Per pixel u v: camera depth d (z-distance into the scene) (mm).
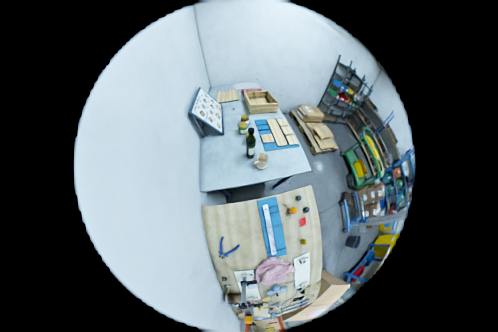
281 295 230
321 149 1514
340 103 1603
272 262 376
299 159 660
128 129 129
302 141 1751
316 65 846
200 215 506
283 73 1153
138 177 168
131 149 147
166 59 182
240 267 385
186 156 491
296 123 1931
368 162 1487
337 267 590
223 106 938
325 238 991
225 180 617
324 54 545
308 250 396
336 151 1651
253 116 849
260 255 420
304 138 1763
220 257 416
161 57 143
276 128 760
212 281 277
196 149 647
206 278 255
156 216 199
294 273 325
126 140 126
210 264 369
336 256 748
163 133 300
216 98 1030
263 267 370
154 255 115
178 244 239
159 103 251
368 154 1435
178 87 374
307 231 457
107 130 57
